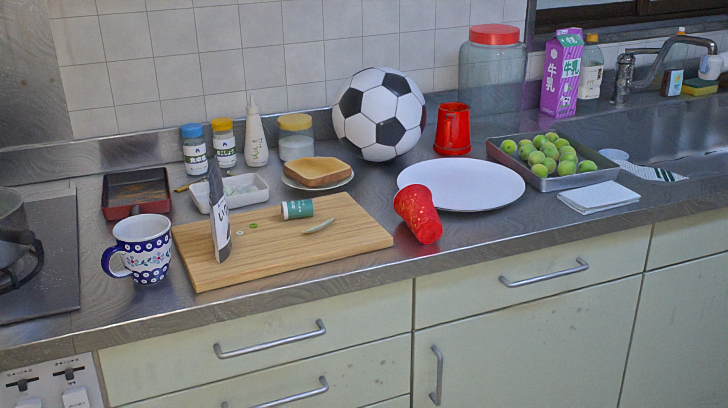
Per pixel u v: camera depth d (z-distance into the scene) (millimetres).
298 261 1166
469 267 1275
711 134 2076
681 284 1530
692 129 2045
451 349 1346
